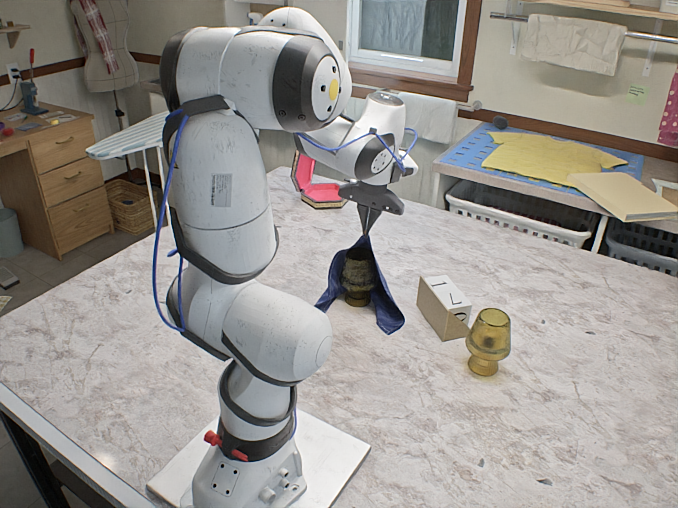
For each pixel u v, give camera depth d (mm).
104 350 1148
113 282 1376
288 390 769
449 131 2303
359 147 904
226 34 549
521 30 2046
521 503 848
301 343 636
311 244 1572
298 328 642
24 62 2864
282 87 518
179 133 517
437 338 1215
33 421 969
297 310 660
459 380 1099
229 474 775
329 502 834
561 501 850
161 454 919
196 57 550
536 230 1828
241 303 671
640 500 846
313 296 1347
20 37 2797
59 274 2744
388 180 1048
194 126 522
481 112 2287
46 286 2646
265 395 714
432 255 1533
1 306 2485
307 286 1384
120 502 837
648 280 1441
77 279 1383
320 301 1304
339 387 1076
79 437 940
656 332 1241
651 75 1866
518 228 1865
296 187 1790
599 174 1715
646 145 1981
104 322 1232
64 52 3062
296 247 1555
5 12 2678
